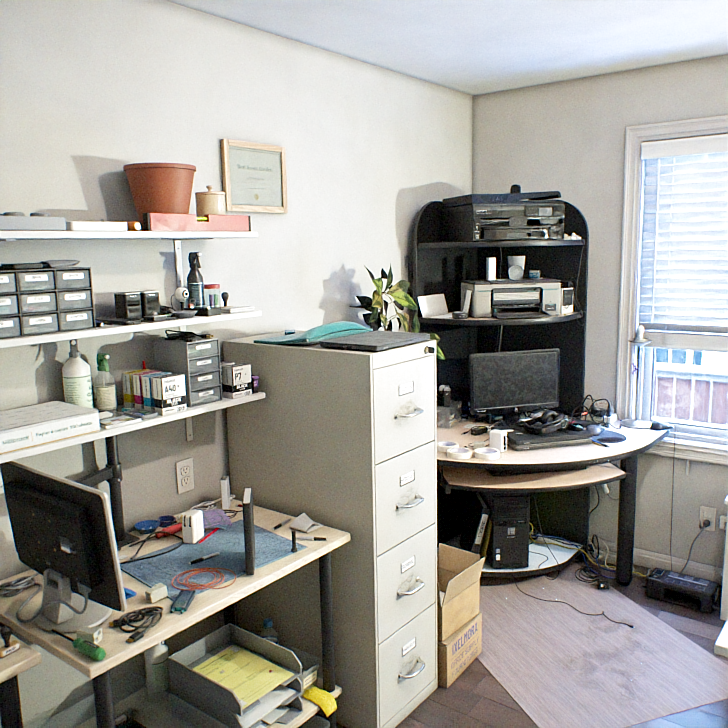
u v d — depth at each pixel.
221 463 2.638
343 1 2.326
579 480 3.059
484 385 3.436
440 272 3.583
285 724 2.179
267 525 2.349
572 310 3.551
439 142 3.628
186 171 2.134
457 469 3.246
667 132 3.265
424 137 3.517
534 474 3.152
